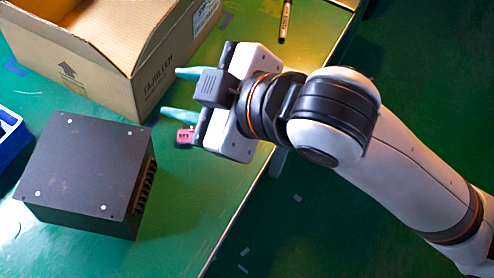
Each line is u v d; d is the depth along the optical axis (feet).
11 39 2.493
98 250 2.197
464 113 6.038
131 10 2.981
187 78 1.704
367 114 1.142
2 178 2.347
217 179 2.430
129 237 2.184
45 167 1.999
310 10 3.118
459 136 5.847
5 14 2.170
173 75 2.678
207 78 1.390
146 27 2.915
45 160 2.016
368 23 6.753
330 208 5.220
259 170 2.475
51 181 1.968
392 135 1.259
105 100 2.516
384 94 6.105
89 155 2.043
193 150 2.508
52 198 1.930
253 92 1.313
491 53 6.622
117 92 2.363
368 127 1.152
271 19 3.049
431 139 5.794
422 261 4.982
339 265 4.895
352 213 5.208
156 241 2.239
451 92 6.202
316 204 5.233
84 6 2.969
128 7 2.993
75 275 2.131
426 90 6.189
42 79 2.675
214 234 2.277
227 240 4.946
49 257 2.164
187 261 2.200
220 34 2.950
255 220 5.084
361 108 1.132
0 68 2.693
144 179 2.114
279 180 5.353
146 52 2.074
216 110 1.420
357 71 1.200
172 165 2.453
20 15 1.943
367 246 5.024
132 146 2.082
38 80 2.669
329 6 3.150
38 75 2.687
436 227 1.451
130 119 2.555
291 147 1.322
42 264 2.146
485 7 7.108
